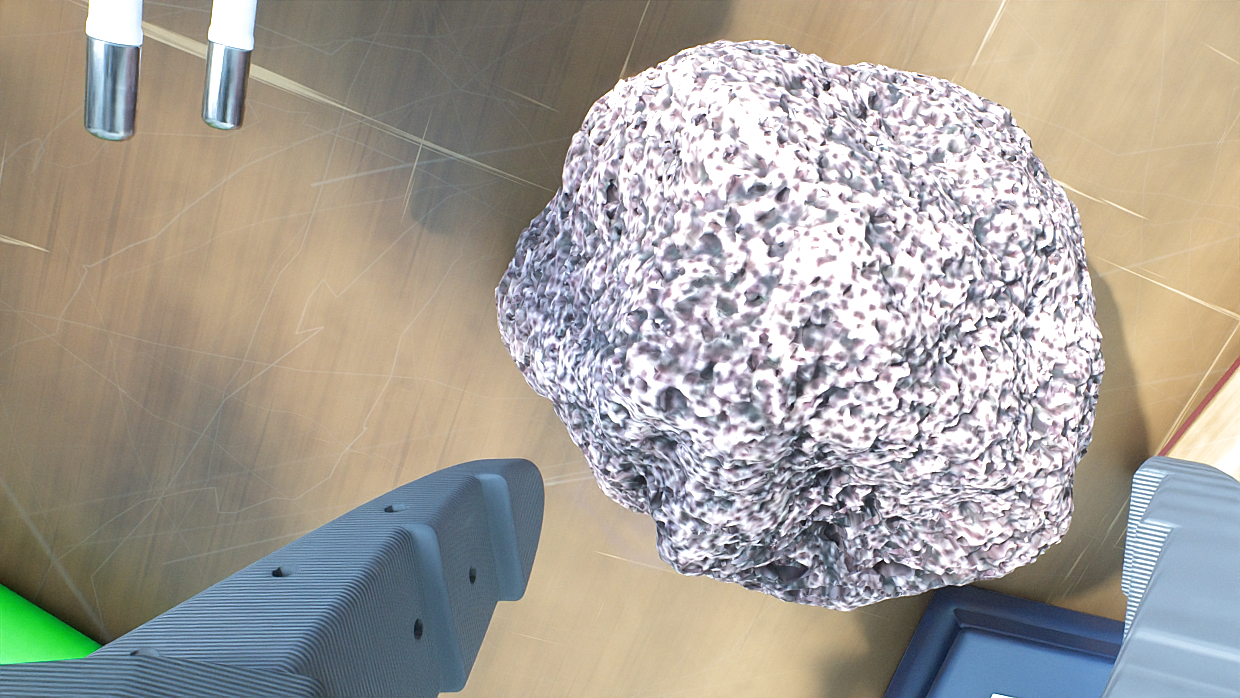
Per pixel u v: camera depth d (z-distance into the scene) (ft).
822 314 0.311
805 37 0.446
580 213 0.379
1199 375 0.548
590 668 0.570
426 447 0.500
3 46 0.403
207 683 0.172
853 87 0.368
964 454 0.349
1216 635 0.188
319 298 0.462
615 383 0.320
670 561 0.386
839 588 0.421
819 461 0.352
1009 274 0.348
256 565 0.223
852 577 0.412
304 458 0.493
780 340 0.310
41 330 0.450
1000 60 0.463
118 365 0.462
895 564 0.418
